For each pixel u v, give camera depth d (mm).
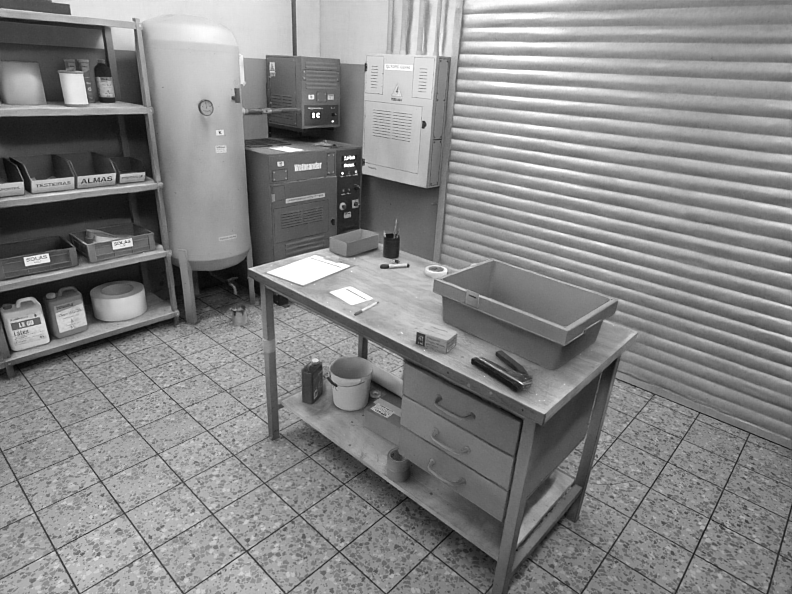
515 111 3235
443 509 1935
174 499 2181
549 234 3291
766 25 2313
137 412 2700
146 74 2964
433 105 3453
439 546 2032
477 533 1842
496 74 3250
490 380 1495
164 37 2909
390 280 2167
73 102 2778
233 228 3485
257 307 3933
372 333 1753
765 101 2384
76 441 2475
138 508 2128
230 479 2301
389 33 3704
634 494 2344
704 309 2791
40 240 3092
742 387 2761
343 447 2234
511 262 3540
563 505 2010
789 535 2172
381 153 3876
